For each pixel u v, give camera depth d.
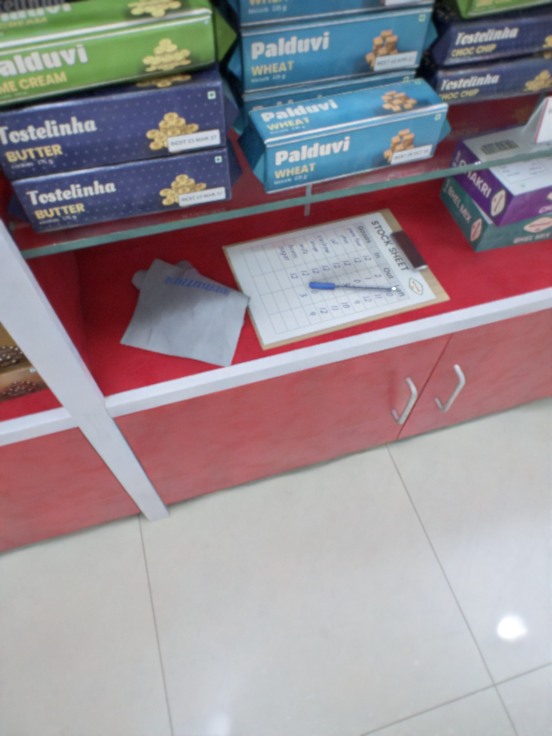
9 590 1.023
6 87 0.353
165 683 0.939
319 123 0.464
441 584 1.036
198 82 0.393
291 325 0.737
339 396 0.847
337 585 1.033
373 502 1.127
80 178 0.429
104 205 0.457
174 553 1.065
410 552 1.069
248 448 0.918
